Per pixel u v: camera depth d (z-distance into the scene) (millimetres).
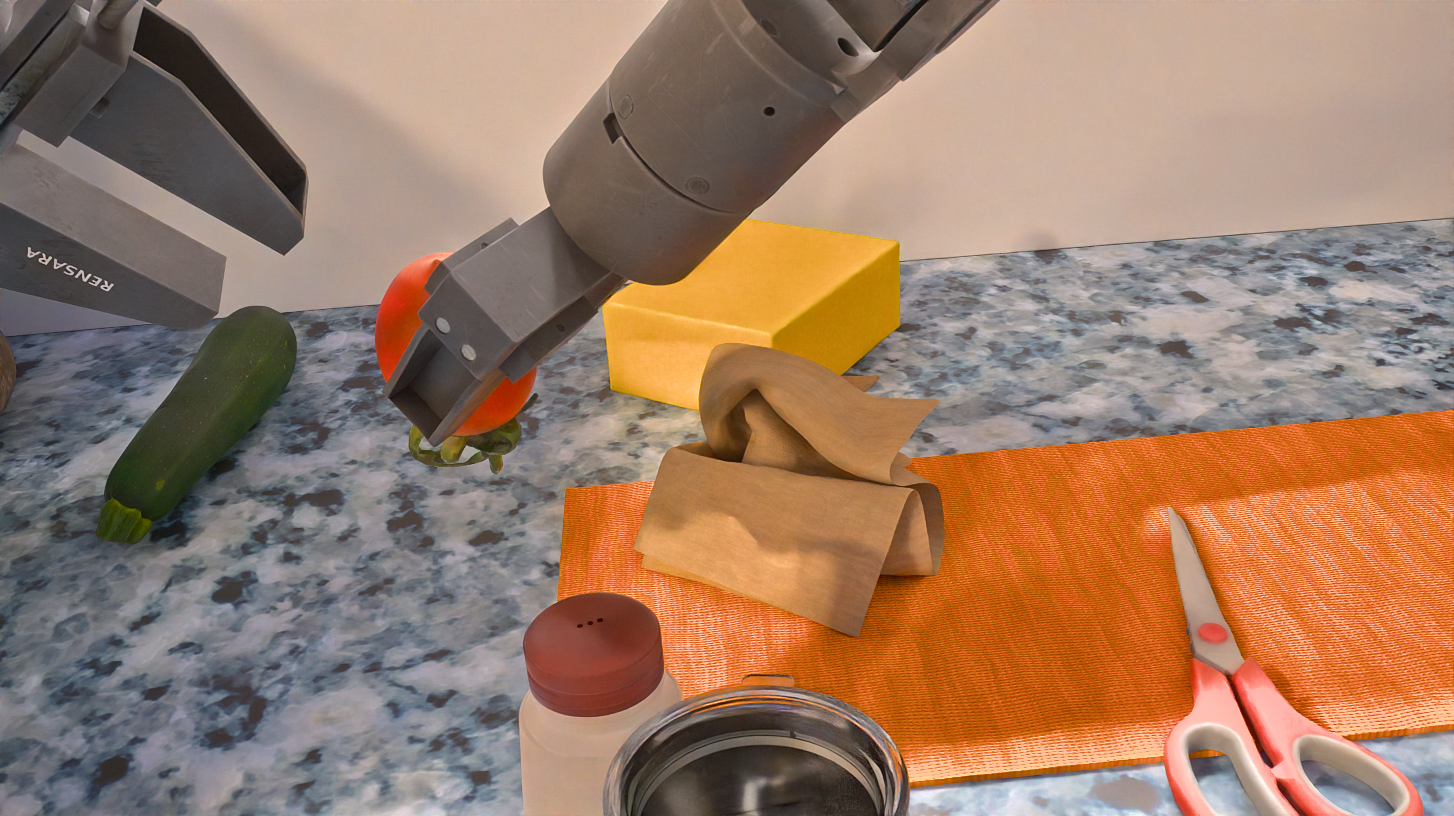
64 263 385
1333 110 868
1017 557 564
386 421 724
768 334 665
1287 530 569
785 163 354
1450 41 852
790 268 744
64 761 485
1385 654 490
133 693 520
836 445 546
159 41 356
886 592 547
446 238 865
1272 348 740
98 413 756
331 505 645
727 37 327
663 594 555
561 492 643
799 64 324
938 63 836
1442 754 445
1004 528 585
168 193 838
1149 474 619
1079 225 893
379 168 841
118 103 345
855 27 322
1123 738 459
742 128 340
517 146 841
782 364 592
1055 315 799
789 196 869
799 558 533
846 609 522
